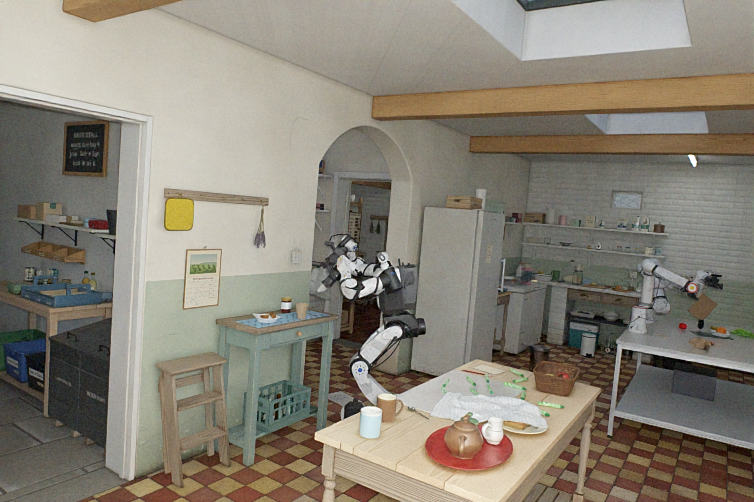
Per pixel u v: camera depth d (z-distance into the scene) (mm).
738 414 4281
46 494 2771
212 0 2638
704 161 6648
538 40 3153
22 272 4913
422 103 4260
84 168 4263
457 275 5205
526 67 3335
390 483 1834
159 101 2889
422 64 3460
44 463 3082
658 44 2801
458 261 5198
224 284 3398
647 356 6732
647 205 7182
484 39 2887
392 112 4417
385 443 1932
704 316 4747
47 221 4243
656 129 5126
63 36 2450
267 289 3721
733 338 4609
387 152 5100
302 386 3781
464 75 3639
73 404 3412
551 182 7891
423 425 2128
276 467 3276
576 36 3032
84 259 4288
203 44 3082
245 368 3624
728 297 6678
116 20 2647
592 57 3033
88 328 3694
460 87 3978
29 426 3541
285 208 3788
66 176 4448
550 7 3115
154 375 3039
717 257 6741
